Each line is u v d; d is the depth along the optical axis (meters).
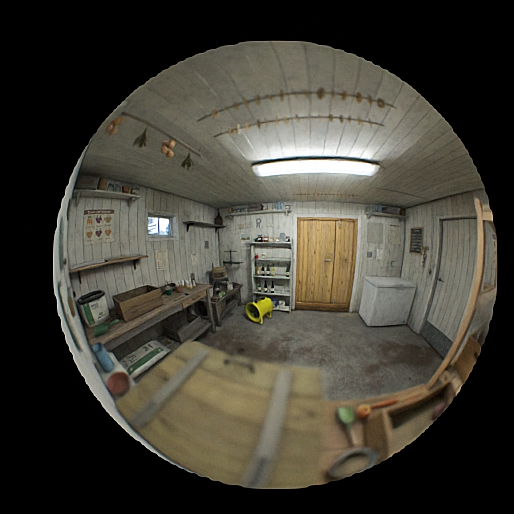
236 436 0.176
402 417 0.163
